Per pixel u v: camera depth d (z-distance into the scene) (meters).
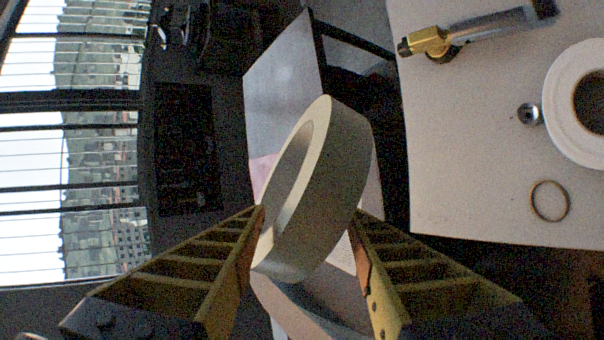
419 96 0.421
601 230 0.184
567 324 0.566
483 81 0.319
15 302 0.955
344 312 0.609
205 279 0.074
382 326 0.059
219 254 0.086
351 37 0.802
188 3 2.370
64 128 1.500
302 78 0.716
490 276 0.828
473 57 0.326
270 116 0.884
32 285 1.099
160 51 2.065
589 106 0.193
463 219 0.363
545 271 0.680
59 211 1.363
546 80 0.208
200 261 0.073
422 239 0.584
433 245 0.615
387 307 0.057
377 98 1.039
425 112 0.414
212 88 2.290
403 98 0.450
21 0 1.306
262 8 2.215
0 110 1.192
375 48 0.879
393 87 0.965
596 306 0.380
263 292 0.775
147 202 1.774
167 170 1.815
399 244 0.085
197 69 2.133
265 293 0.761
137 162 1.808
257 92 0.965
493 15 0.246
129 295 0.060
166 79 2.044
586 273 0.540
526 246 0.758
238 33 2.400
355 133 0.115
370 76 1.019
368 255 0.080
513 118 0.287
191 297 0.061
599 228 0.187
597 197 0.191
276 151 0.858
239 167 2.242
